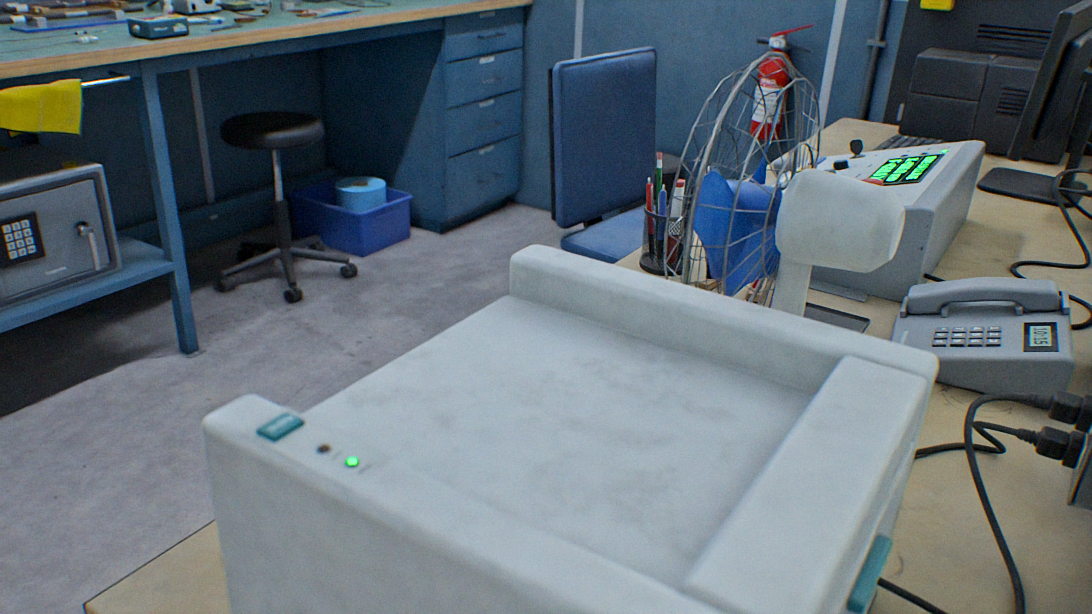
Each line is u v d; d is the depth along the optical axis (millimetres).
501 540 427
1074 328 1209
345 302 2888
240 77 3207
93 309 2778
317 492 469
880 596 731
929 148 1579
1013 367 1008
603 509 513
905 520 822
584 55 3412
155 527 1857
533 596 400
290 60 3382
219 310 2802
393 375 645
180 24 2219
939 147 1569
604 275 728
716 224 819
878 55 2814
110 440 2137
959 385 1046
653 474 546
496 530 434
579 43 3404
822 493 470
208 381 2404
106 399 2304
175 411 2263
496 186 3636
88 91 2740
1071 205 1703
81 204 2190
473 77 3304
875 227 786
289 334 2670
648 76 2370
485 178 3553
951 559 775
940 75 2050
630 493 527
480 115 3407
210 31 2321
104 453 2088
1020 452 932
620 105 2308
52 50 1994
